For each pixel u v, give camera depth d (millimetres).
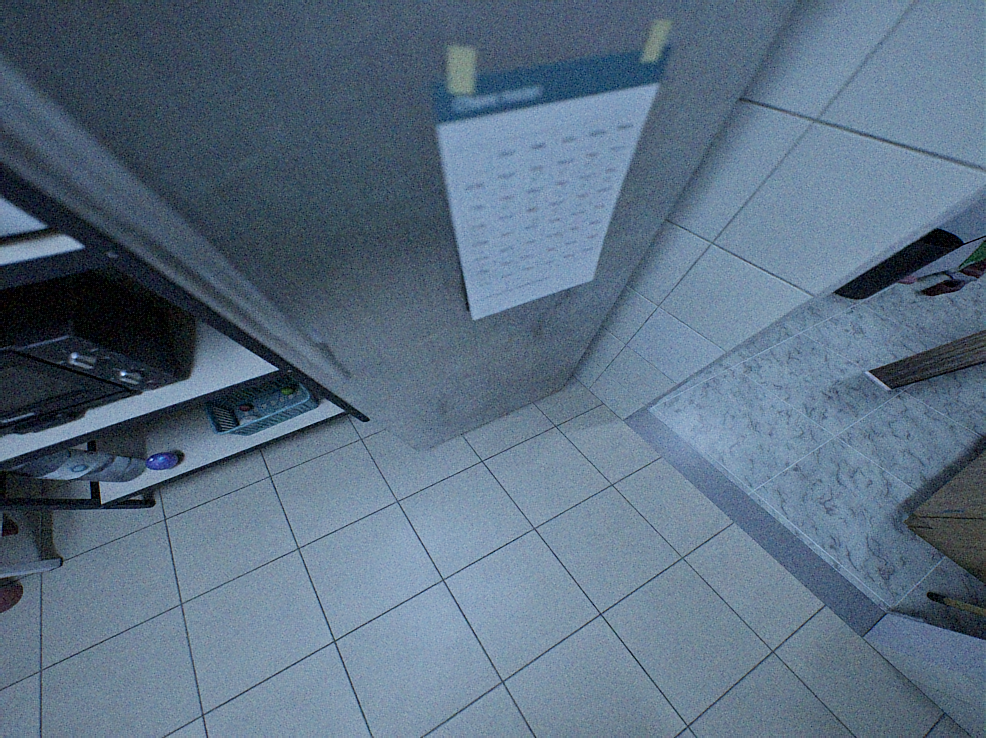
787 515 1007
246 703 751
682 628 843
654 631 839
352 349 415
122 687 763
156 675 776
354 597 869
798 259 467
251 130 189
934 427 1191
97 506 850
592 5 211
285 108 187
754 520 997
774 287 514
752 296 550
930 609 875
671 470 1082
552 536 962
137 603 854
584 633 834
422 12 178
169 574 892
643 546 951
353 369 457
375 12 171
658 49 254
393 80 198
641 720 746
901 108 324
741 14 261
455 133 241
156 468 868
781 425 1185
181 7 143
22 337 488
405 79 201
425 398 673
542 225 369
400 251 314
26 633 816
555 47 222
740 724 745
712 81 305
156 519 971
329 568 906
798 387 1282
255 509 991
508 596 876
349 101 198
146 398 658
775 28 286
